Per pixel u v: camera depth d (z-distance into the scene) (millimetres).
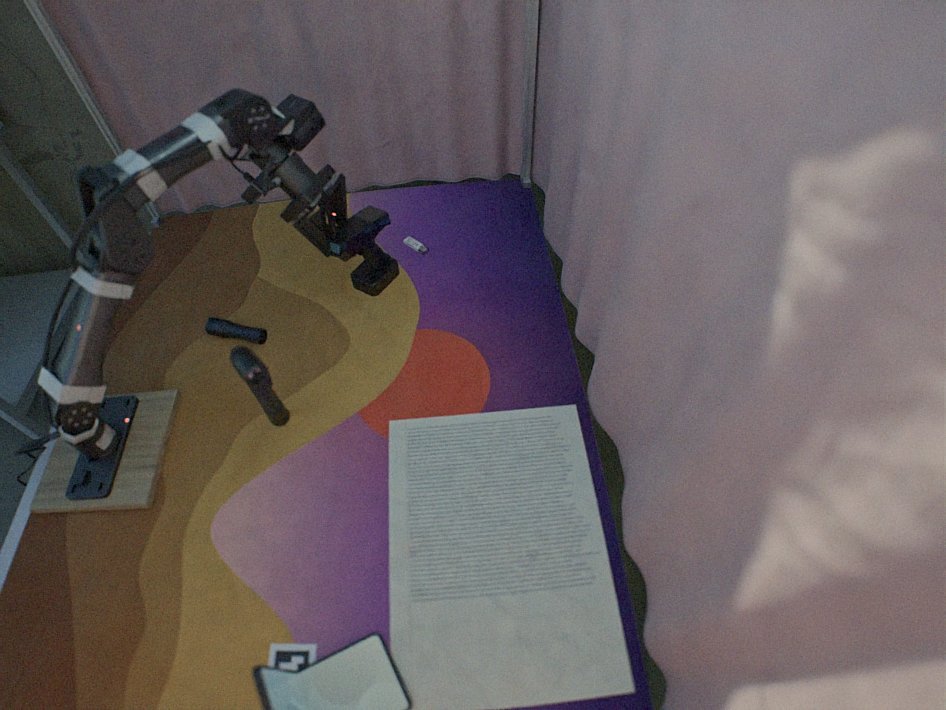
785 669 328
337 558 676
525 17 890
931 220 191
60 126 1532
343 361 874
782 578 312
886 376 232
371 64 939
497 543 684
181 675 585
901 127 197
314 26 862
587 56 668
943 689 197
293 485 741
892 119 203
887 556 222
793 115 285
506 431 786
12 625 616
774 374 317
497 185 1163
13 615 624
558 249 1003
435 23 884
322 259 1031
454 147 1101
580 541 682
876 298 228
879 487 234
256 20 847
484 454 764
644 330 575
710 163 383
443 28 890
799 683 309
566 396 820
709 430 413
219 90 936
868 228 223
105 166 576
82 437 675
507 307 936
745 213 356
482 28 899
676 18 411
